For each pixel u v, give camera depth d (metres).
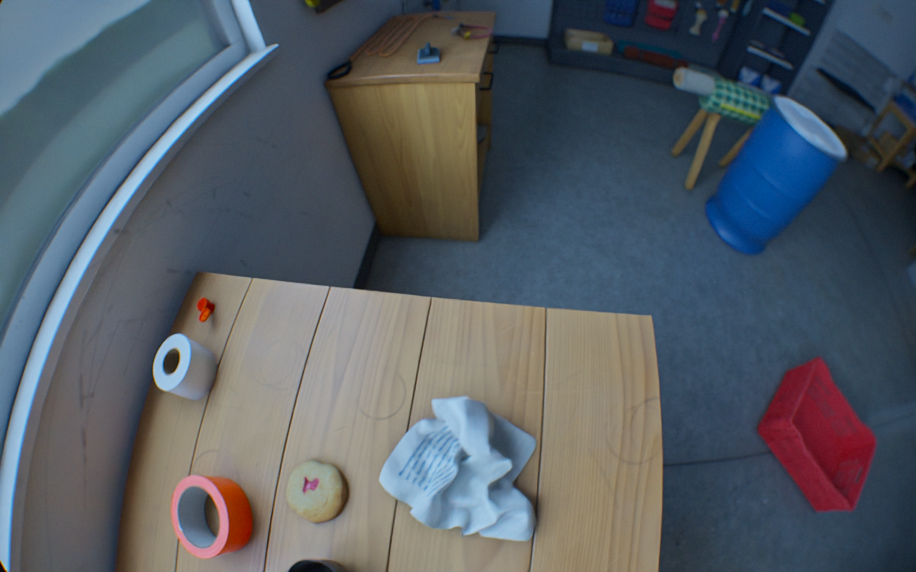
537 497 0.320
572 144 1.872
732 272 1.390
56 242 0.227
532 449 0.343
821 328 1.198
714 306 1.298
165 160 0.367
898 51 1.190
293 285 0.462
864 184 1.940
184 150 0.424
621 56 2.363
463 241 1.495
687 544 0.812
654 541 0.278
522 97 2.173
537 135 1.916
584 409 0.367
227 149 0.534
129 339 0.346
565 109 2.091
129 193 0.316
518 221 1.552
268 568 0.259
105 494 0.244
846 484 0.691
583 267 1.415
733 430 1.010
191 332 0.419
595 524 0.297
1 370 0.130
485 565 0.279
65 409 0.211
